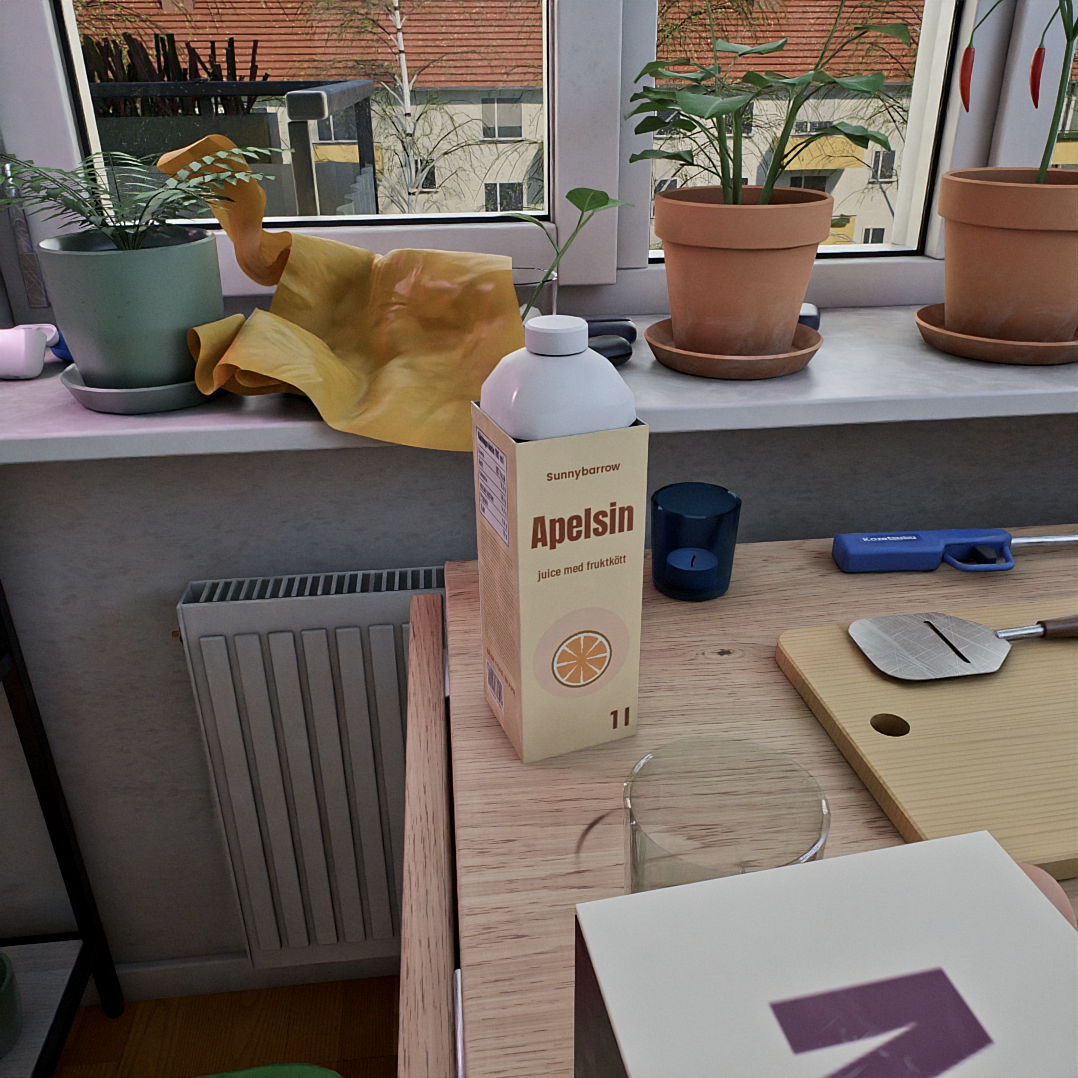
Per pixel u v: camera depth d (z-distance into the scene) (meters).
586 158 0.945
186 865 1.187
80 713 1.076
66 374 0.777
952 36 0.981
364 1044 1.202
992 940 0.138
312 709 0.991
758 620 0.682
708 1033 0.126
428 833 0.536
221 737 0.992
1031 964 0.135
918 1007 0.129
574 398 0.466
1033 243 0.812
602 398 0.471
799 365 0.830
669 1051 0.123
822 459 1.043
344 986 1.278
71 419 0.744
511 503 0.481
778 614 0.689
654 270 1.023
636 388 0.804
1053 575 0.738
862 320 1.011
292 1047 1.199
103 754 1.103
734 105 0.691
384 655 0.971
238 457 0.967
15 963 1.147
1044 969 0.134
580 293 1.024
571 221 0.970
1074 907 0.448
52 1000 1.101
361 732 1.009
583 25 0.894
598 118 0.930
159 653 1.054
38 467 0.948
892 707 0.562
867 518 1.081
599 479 0.484
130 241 0.804
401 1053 0.417
